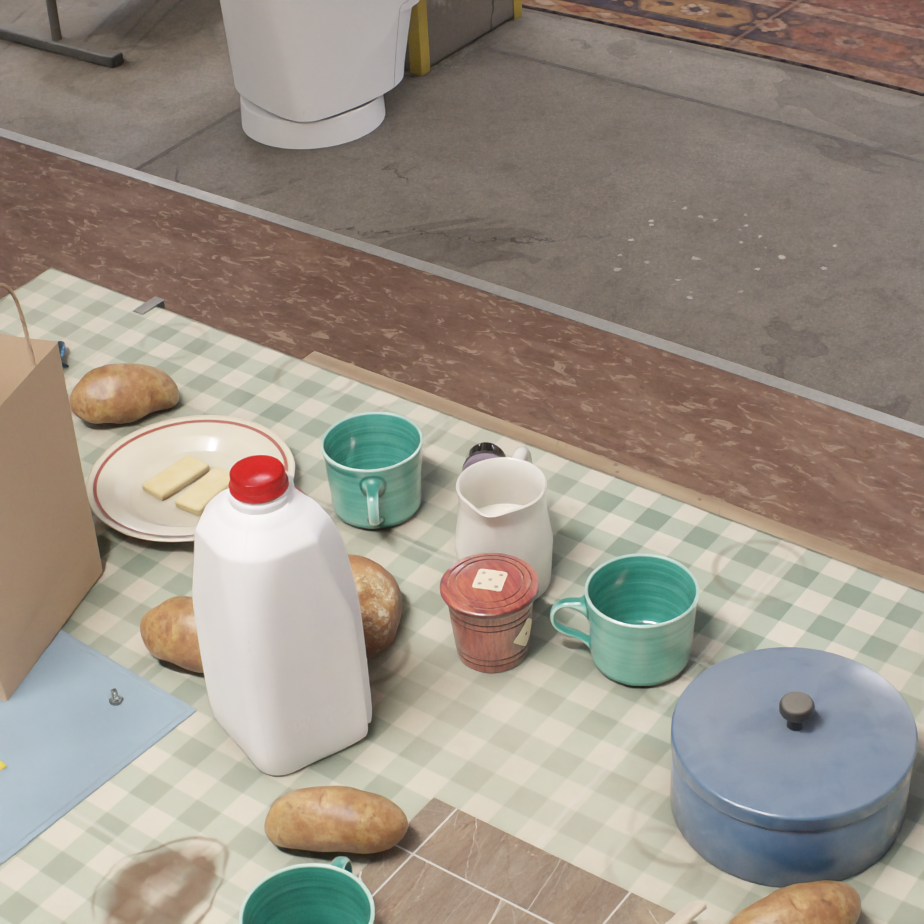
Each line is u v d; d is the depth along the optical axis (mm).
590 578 1529
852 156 3863
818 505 2925
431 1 4204
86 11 4700
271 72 3897
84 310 2045
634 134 3979
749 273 3498
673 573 1544
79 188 3903
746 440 3072
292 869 1289
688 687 1413
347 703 1454
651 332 3348
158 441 1811
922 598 1597
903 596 1600
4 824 1431
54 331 2013
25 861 1401
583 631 1586
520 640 1537
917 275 3469
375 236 3672
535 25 4471
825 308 3389
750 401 3161
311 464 1796
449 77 4251
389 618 1562
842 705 1384
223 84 4284
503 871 1372
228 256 3636
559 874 1367
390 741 1491
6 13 4728
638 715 1501
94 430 1859
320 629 1400
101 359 1963
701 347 3302
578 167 3867
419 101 4156
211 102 4209
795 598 1606
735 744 1358
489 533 1566
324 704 1440
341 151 3976
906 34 4353
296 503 1368
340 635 1414
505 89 4186
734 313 3387
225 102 4205
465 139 3993
